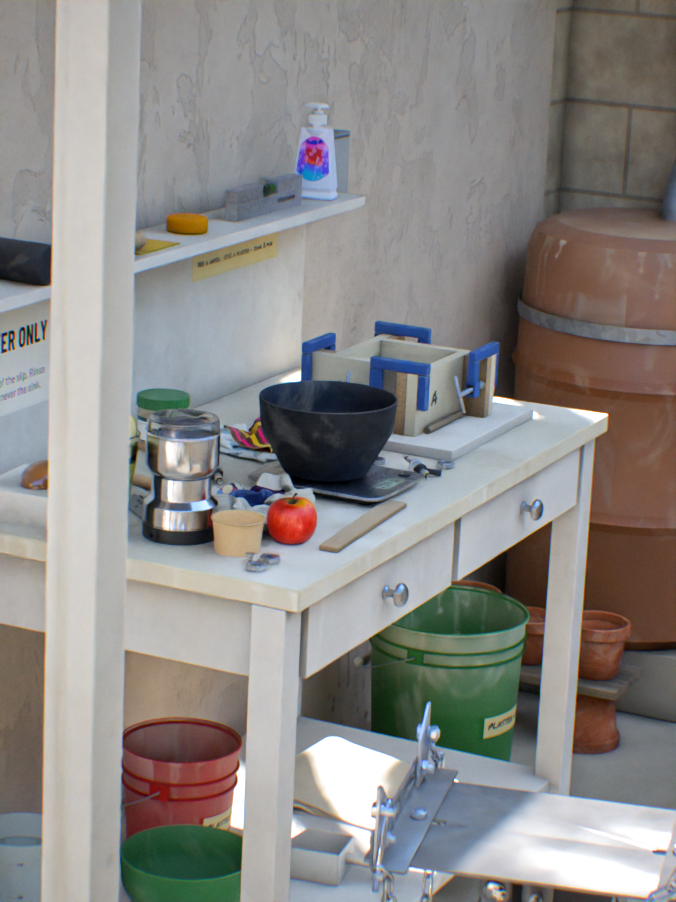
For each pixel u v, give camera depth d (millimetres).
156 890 3656
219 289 4164
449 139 5033
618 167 5573
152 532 3409
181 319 4062
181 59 4010
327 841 3999
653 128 5518
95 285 1307
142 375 3974
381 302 4854
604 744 5056
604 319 5062
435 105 4945
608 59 5530
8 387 3624
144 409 3997
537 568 5275
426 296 5048
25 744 3895
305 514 3417
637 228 5178
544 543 5246
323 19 4444
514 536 3981
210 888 3653
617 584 5183
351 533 3472
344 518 3570
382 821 2654
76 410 1328
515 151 5364
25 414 3678
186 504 3402
